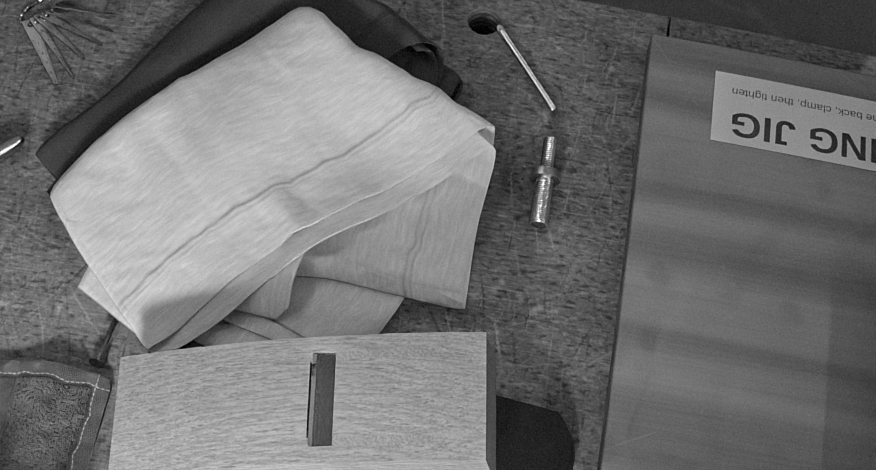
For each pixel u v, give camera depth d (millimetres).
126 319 762
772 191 788
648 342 753
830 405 741
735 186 788
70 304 779
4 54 839
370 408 681
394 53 804
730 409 740
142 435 707
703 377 746
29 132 819
